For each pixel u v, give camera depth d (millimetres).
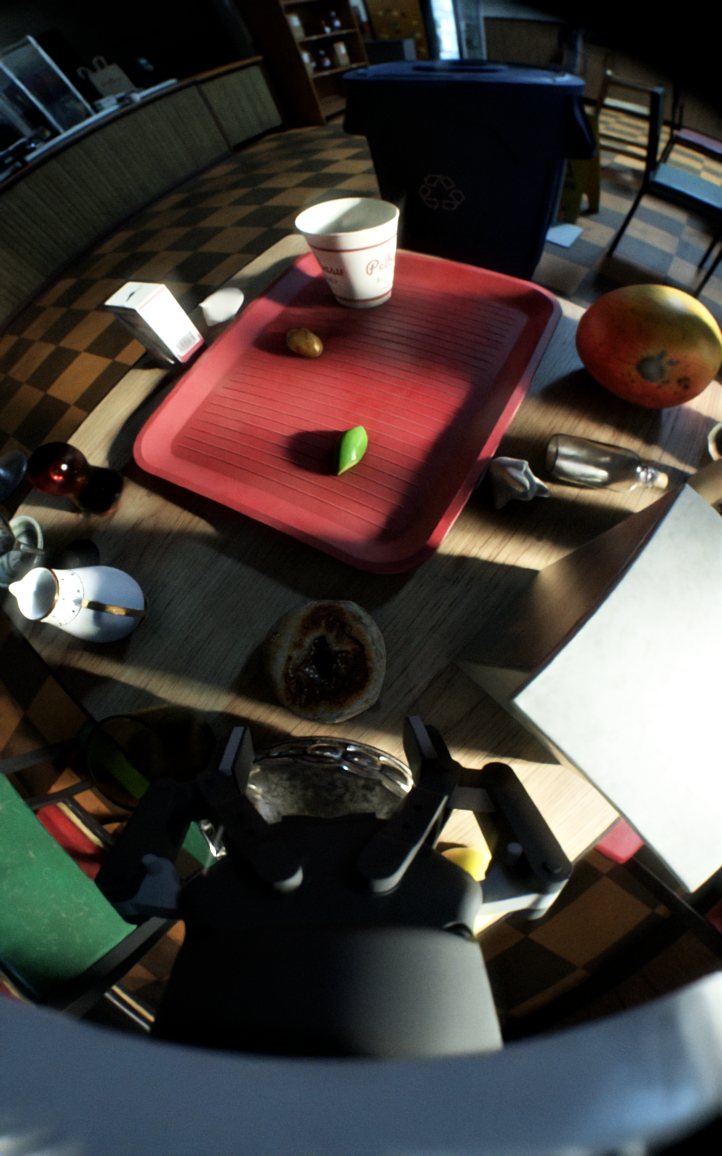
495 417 250
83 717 1276
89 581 278
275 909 81
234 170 1603
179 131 1273
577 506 238
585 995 520
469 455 258
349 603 262
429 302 290
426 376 286
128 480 380
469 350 274
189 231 1549
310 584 304
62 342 1686
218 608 327
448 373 279
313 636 263
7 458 1591
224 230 1450
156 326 309
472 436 265
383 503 289
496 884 78
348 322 317
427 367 286
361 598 289
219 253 1416
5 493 1566
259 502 313
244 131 1457
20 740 1378
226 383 353
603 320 164
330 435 310
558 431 246
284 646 269
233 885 91
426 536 260
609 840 379
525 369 240
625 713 89
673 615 86
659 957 439
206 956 56
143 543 362
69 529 399
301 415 321
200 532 342
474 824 237
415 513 279
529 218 589
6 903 355
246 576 322
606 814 200
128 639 354
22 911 358
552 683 100
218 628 325
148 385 393
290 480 317
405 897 78
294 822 115
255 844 100
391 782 221
